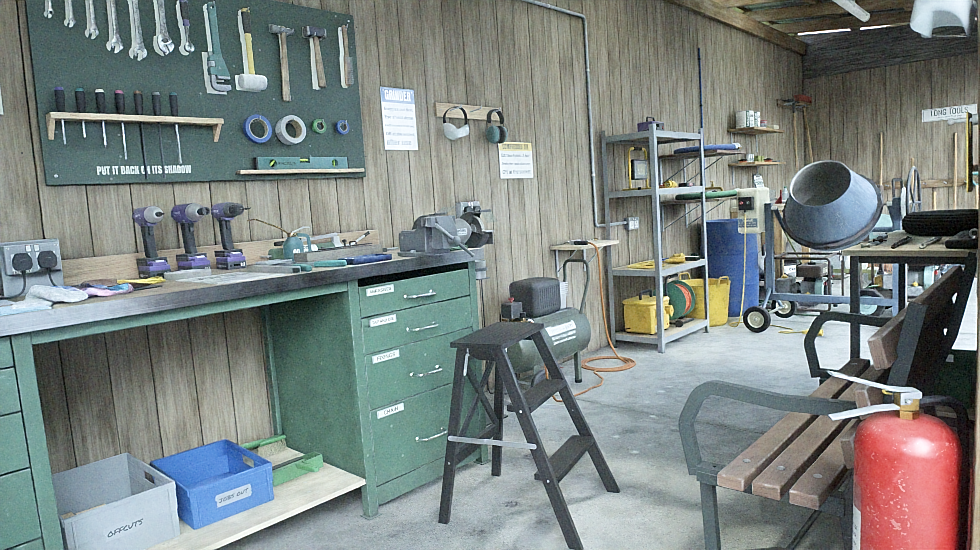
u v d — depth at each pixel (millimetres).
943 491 991
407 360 2375
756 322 4717
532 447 2023
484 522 2188
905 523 1008
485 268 3028
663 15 5116
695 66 5546
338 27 2882
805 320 5019
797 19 7091
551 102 4070
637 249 4879
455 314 2551
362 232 3001
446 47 3399
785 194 6360
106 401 2237
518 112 3841
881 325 2158
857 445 1076
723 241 5291
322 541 2126
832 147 7534
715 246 5335
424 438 2405
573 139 4250
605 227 4550
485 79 3623
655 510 2186
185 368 2441
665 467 2525
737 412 3082
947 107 6707
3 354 1470
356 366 2209
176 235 2407
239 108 2553
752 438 2749
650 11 4962
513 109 3802
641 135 4227
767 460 1533
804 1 6017
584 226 4360
